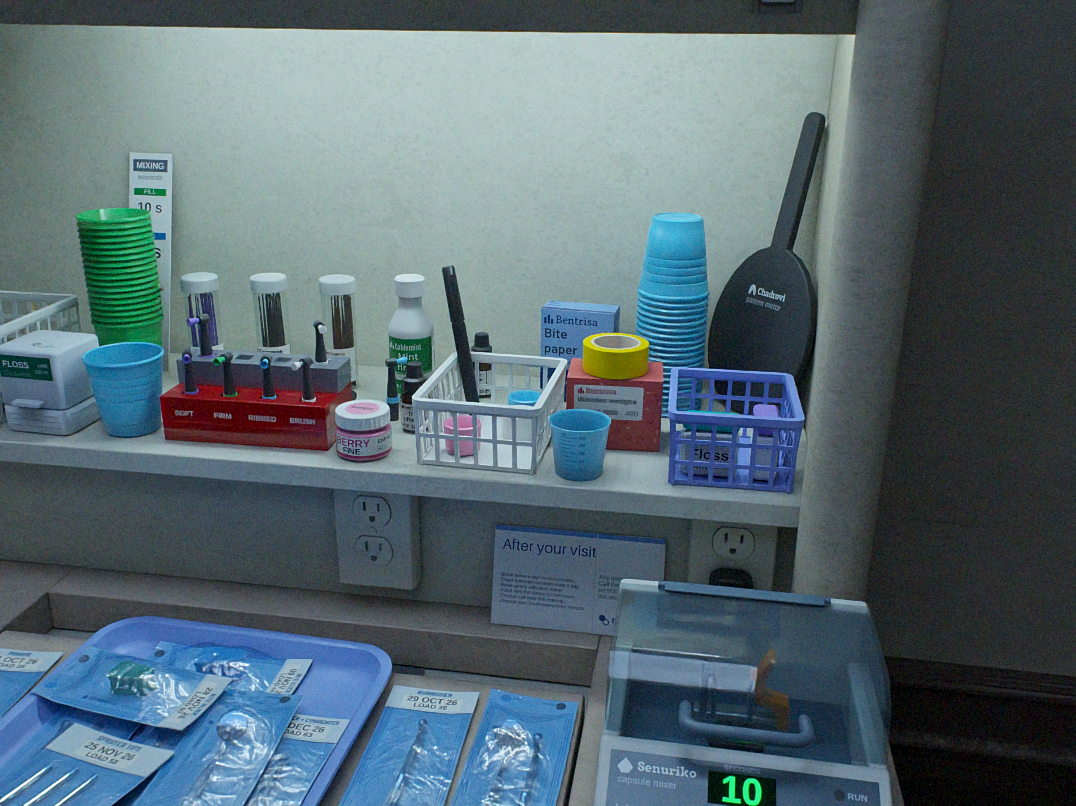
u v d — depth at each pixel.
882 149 0.620
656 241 0.874
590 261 0.972
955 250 1.733
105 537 0.955
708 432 0.775
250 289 0.953
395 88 0.947
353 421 0.803
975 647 1.984
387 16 0.695
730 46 0.885
